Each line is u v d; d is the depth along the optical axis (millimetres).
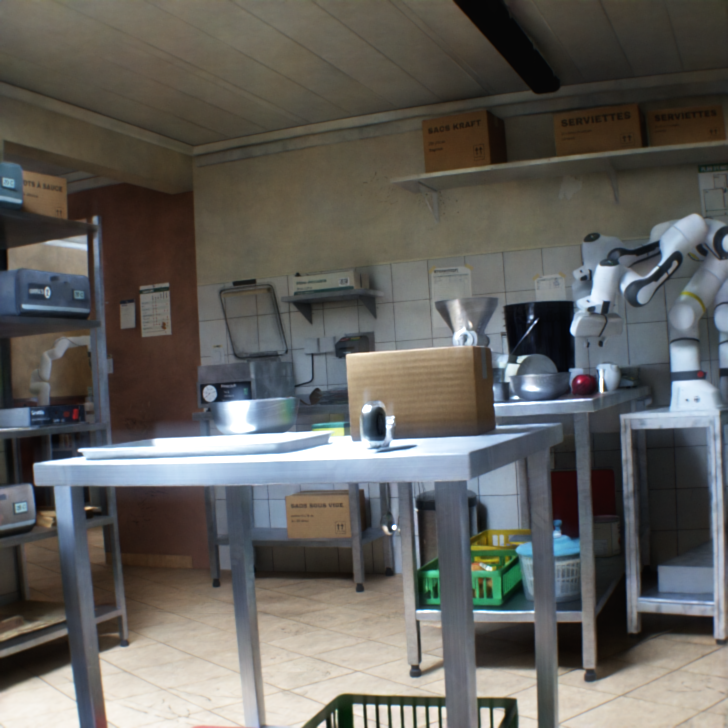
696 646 3295
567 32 3981
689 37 4033
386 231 5174
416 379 1806
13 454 4040
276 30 3806
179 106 4751
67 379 8430
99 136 4778
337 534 4897
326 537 4914
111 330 5838
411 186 4920
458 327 3146
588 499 3035
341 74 4449
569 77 4638
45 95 4317
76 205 5936
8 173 3382
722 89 4471
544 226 4861
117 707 3036
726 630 3285
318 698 3087
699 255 3943
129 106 4662
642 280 3333
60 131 4484
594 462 4782
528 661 3345
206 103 4745
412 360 1808
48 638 3404
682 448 4618
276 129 5356
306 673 3387
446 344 5059
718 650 3210
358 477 1459
